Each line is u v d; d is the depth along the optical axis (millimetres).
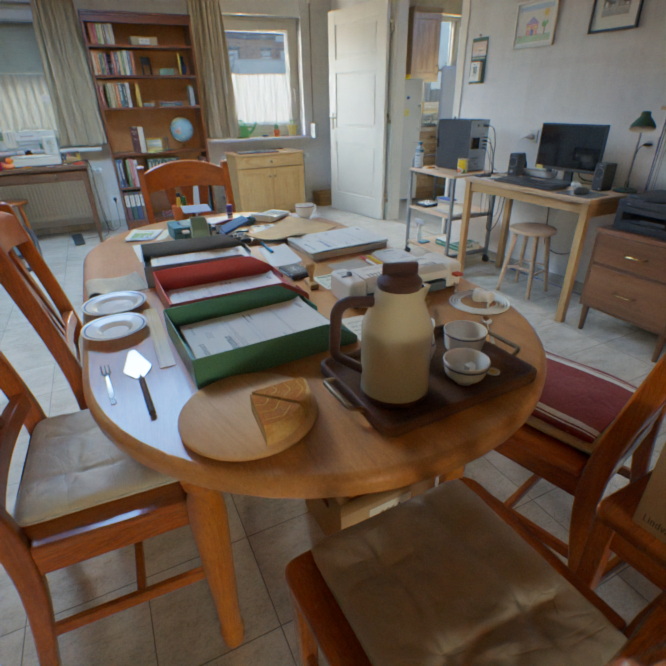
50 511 911
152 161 4759
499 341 947
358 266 1392
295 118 5611
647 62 2441
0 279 1112
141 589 1067
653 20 2372
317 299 1167
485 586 742
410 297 663
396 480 626
